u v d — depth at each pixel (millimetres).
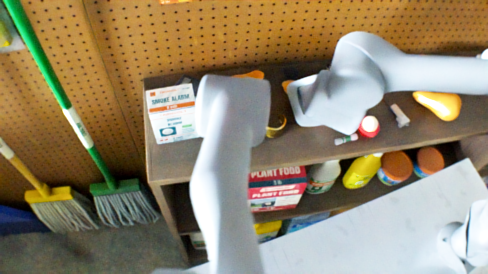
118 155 1181
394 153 1211
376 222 741
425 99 878
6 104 854
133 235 1572
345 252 706
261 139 372
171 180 763
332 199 1189
